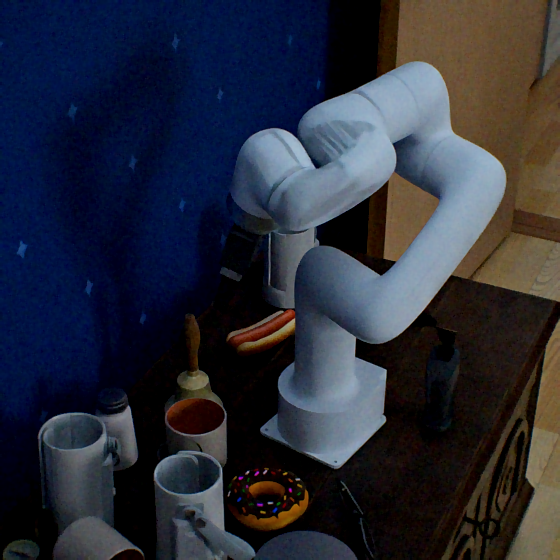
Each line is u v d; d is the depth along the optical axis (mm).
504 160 2887
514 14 2645
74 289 1622
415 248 1414
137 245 1757
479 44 2508
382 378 1637
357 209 2659
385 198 2317
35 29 1400
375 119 1393
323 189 1325
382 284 1418
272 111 2095
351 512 1511
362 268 1468
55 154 1501
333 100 1404
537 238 3099
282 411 1602
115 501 1524
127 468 1578
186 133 1815
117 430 1536
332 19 2251
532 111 3770
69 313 1625
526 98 2896
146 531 1480
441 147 1460
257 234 1414
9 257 1462
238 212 1387
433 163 1458
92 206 1613
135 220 1733
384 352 1804
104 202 1640
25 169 1449
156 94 1701
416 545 1463
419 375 1755
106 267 1688
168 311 1904
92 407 1748
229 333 1780
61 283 1588
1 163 1402
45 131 1469
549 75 4019
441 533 1485
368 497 1534
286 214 1326
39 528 1457
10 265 1469
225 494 1537
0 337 1486
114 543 1352
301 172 1329
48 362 1605
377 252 2388
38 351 1575
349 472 1574
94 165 1593
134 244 1747
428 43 2268
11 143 1410
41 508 1509
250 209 1375
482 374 1758
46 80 1445
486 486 1751
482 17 2478
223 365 1772
